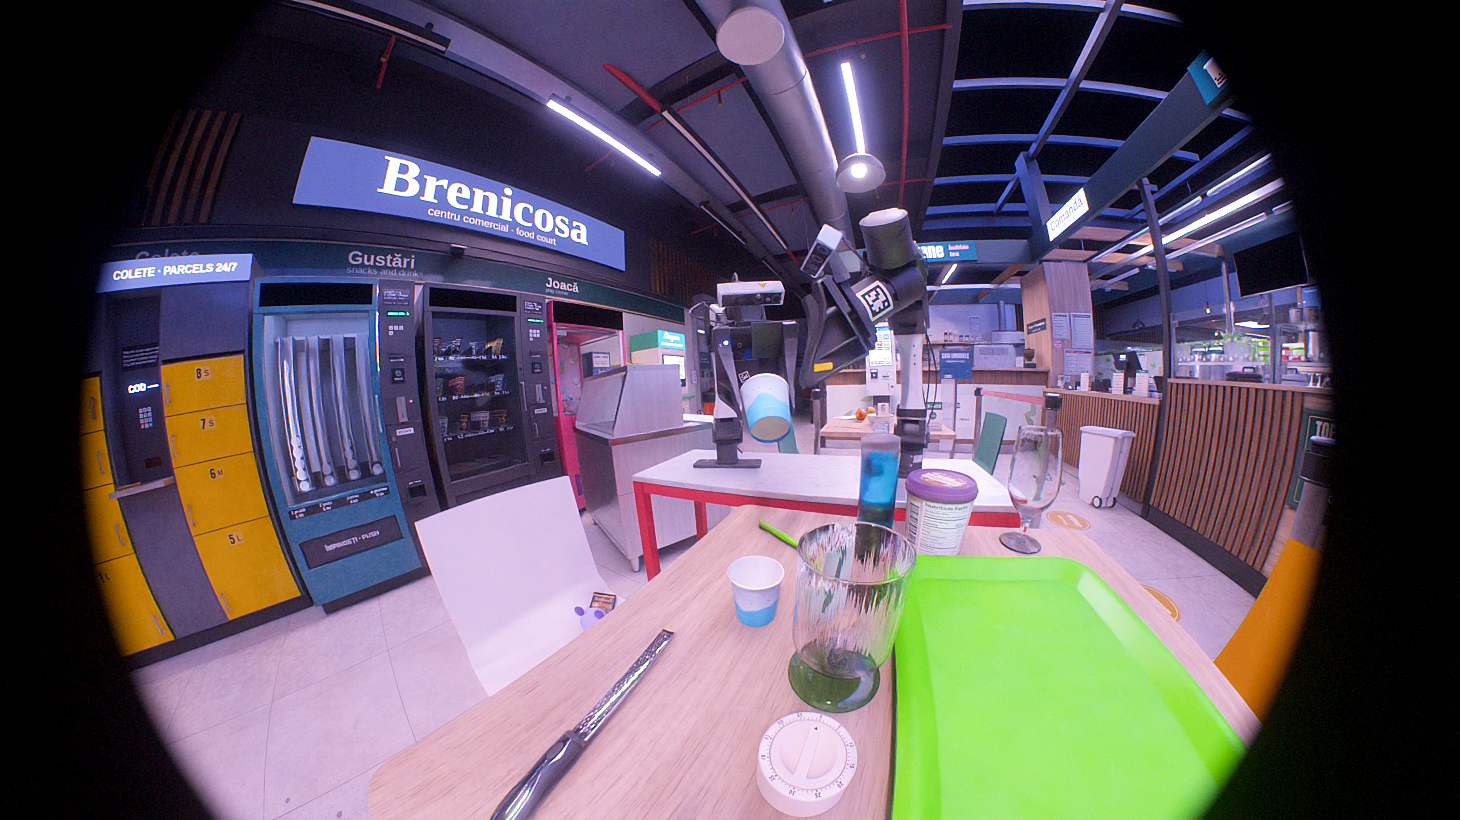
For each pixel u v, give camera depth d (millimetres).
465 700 654
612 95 1762
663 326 4602
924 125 2200
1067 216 1389
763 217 3271
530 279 2636
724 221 3989
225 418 449
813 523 525
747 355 411
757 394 331
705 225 5339
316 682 434
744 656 251
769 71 1295
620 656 254
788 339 369
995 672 157
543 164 2462
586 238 3107
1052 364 2383
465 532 512
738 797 119
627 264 3806
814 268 341
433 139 1427
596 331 2628
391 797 64
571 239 2930
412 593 1157
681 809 112
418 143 1334
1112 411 1319
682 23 1126
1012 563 268
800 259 6088
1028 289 2671
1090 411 1620
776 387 334
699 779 134
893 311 311
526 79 1268
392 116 1042
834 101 2160
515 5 671
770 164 2960
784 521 546
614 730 172
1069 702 95
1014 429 2849
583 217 3019
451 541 479
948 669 180
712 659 250
